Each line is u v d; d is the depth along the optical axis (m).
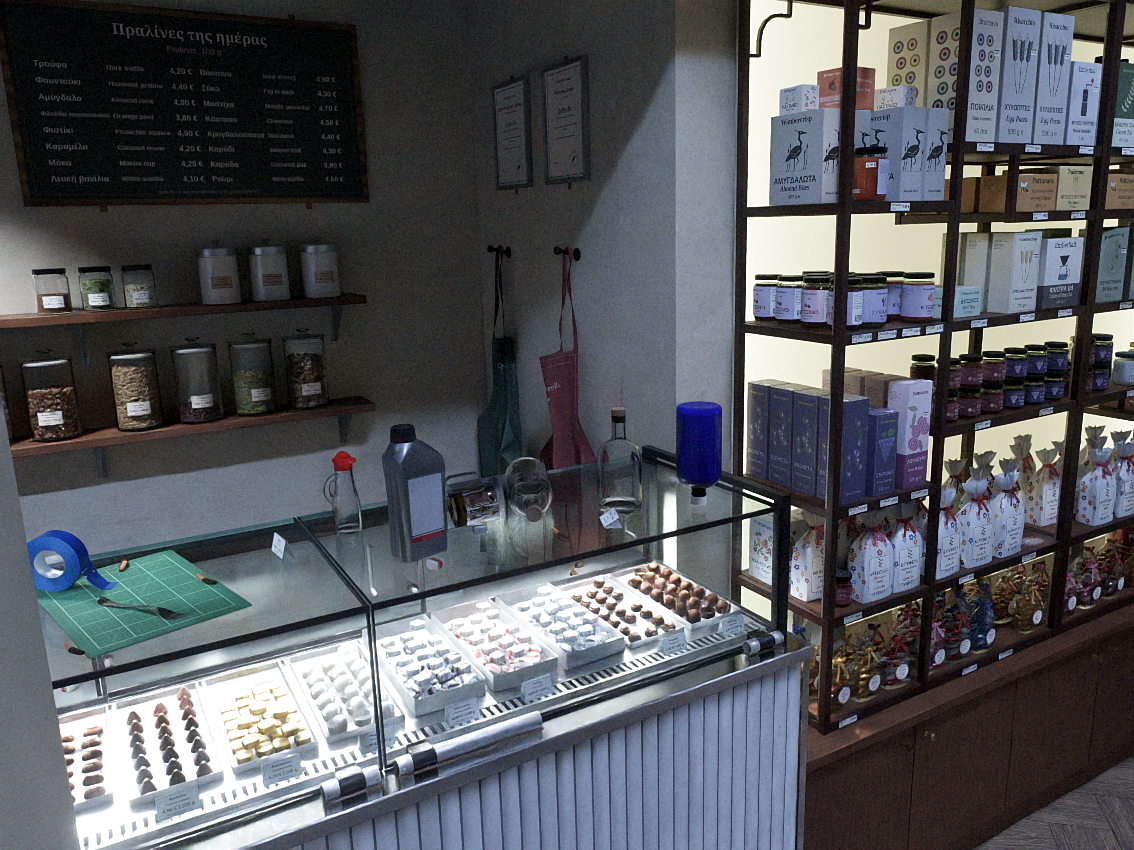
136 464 2.618
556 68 2.407
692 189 2.071
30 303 2.410
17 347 2.413
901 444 2.080
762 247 2.169
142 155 2.472
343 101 2.722
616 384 2.390
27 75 2.306
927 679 2.259
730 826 1.822
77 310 2.449
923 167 1.945
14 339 2.406
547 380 2.490
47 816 0.837
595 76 2.276
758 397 2.186
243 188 2.621
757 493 1.868
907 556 2.155
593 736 1.576
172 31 2.455
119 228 2.486
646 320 2.223
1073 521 2.626
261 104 2.605
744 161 2.068
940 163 1.963
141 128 2.459
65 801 1.005
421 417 3.054
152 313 2.421
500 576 1.493
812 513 2.095
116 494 2.605
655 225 2.135
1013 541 2.373
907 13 2.250
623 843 1.672
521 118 2.635
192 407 2.535
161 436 2.489
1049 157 2.357
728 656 1.797
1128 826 2.565
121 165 2.451
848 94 1.766
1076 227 2.819
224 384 2.704
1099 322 2.984
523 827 1.554
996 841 2.519
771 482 2.189
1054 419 2.951
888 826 2.214
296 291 2.764
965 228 2.544
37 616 1.002
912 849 2.288
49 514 2.525
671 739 1.689
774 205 2.034
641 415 2.303
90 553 2.598
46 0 2.291
